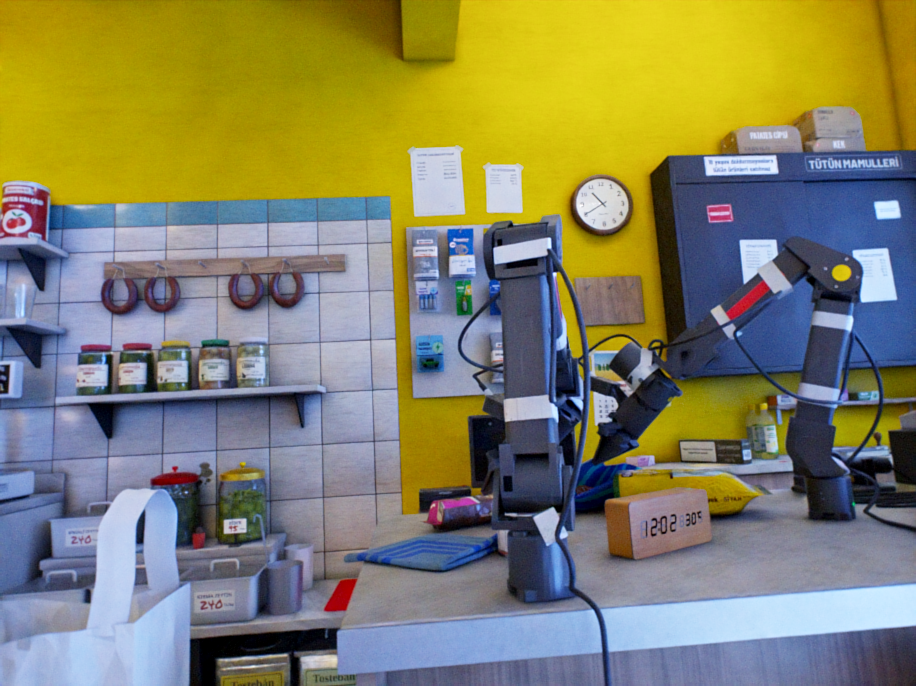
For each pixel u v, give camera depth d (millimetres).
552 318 657
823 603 587
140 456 2348
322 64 2646
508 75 2700
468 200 2600
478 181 2616
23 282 2416
